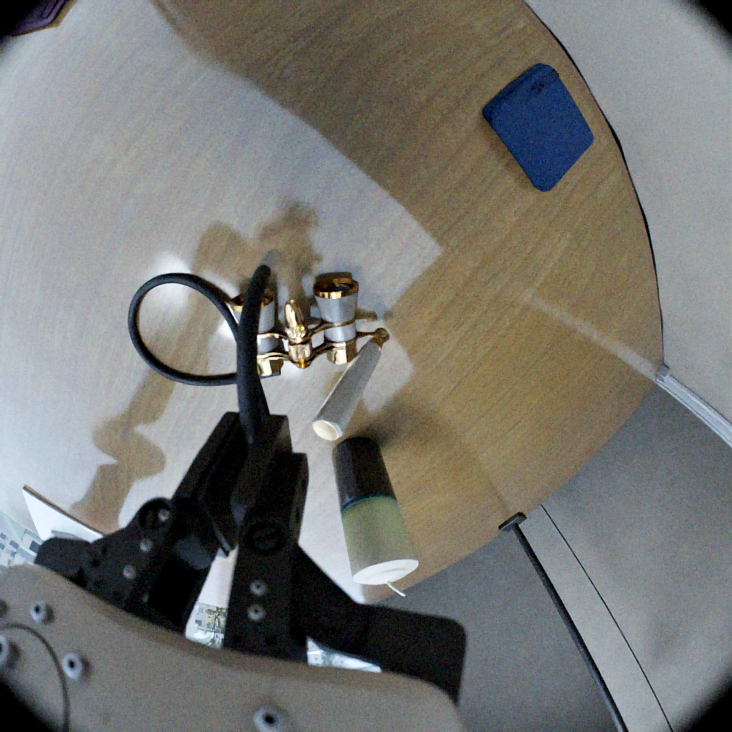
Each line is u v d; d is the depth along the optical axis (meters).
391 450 0.326
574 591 0.497
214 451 0.070
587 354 0.328
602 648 0.324
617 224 0.235
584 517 0.609
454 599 1.226
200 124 0.133
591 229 0.233
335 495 0.351
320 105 0.146
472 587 1.206
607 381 0.377
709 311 0.218
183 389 0.231
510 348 0.288
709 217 0.137
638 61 0.078
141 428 0.241
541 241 0.231
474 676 0.822
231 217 0.174
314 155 0.165
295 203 0.180
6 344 0.147
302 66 0.126
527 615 0.900
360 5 0.102
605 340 0.325
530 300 0.262
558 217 0.221
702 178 0.114
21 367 0.165
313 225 0.191
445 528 0.485
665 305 0.316
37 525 0.286
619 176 0.204
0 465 0.207
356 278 0.218
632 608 0.341
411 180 0.187
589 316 0.294
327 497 0.350
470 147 0.178
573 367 0.333
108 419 0.226
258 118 0.142
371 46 0.125
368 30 0.116
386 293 0.229
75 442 0.227
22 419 0.190
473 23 0.115
